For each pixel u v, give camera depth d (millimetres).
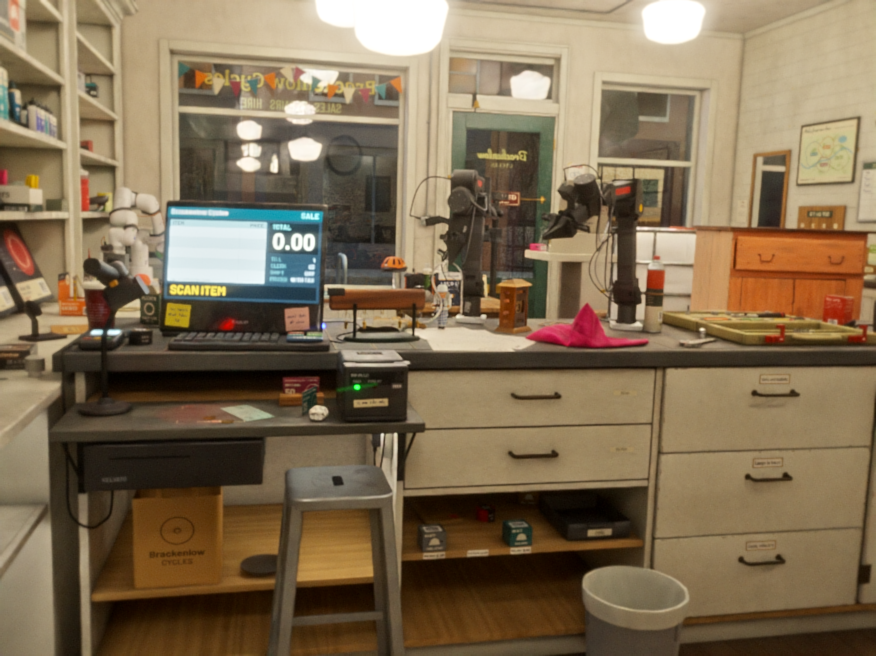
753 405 2305
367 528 2480
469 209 2411
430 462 2133
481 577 2584
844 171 6142
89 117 4450
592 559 2665
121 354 1910
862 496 2425
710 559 2342
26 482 1883
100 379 2117
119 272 1749
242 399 2006
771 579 2395
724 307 4773
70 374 1969
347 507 1807
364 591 2463
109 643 2127
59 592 2011
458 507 2526
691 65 7367
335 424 1797
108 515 2017
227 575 2131
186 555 2056
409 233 7005
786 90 6843
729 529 2342
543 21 7016
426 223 2425
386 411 1821
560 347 2202
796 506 2380
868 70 5928
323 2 5423
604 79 7195
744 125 7430
